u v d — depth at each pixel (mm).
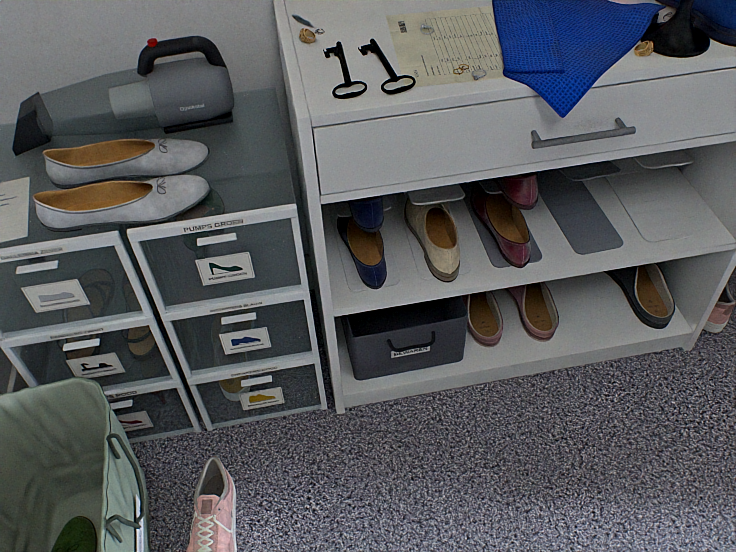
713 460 1336
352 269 1259
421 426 1414
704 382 1456
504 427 1404
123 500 1086
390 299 1211
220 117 1180
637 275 1557
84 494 1340
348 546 1253
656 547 1228
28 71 1168
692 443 1362
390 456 1371
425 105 919
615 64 951
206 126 1181
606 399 1439
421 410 1440
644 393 1445
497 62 968
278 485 1340
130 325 1152
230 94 1144
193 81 1114
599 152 1044
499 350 1453
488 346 1452
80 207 1039
